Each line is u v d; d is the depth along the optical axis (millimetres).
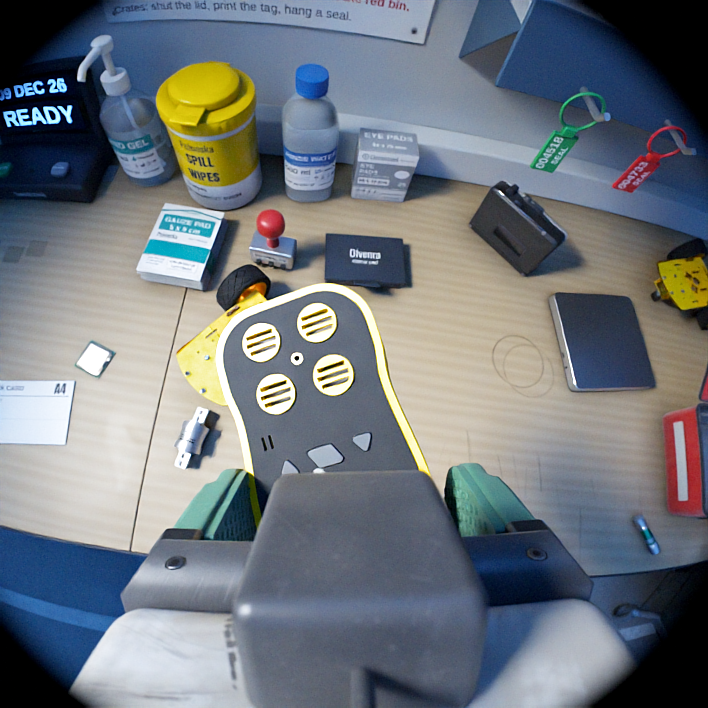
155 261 451
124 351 439
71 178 476
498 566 74
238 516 122
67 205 500
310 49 436
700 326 529
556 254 552
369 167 490
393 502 62
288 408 137
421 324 490
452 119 516
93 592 1045
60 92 432
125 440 406
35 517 368
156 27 406
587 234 574
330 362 136
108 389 423
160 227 468
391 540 53
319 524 57
